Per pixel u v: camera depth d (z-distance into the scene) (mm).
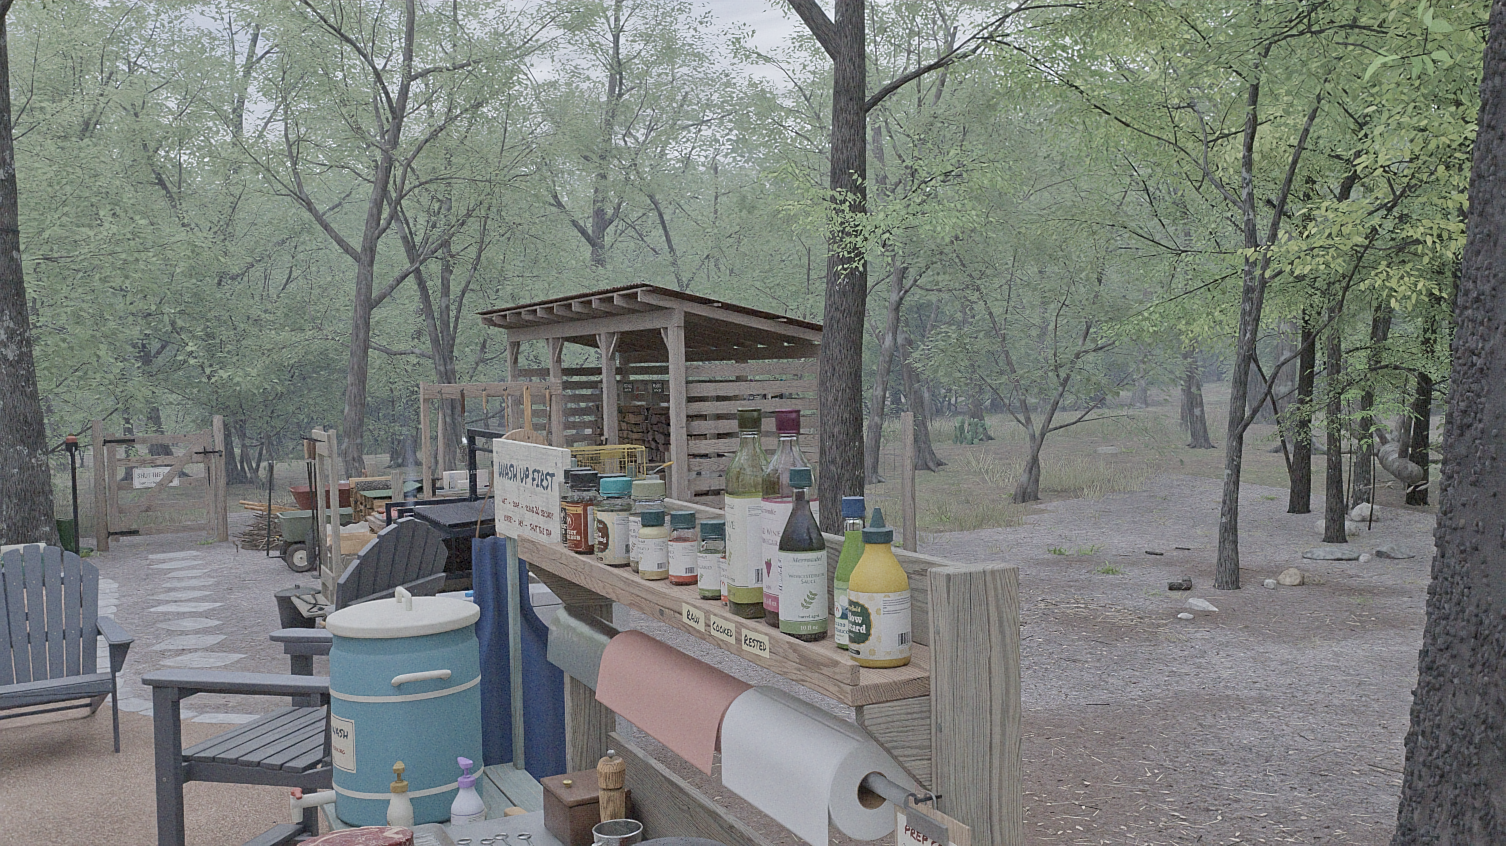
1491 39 3236
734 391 10730
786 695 1619
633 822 2194
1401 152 6992
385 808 2677
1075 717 6306
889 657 1361
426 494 8178
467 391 8253
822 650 1359
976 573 1311
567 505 2254
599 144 22847
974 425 21130
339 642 2717
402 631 2662
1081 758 5657
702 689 1755
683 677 1819
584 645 2197
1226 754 5682
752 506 1636
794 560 1494
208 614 9598
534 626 3244
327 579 8123
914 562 1479
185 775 3733
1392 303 7977
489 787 2951
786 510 1564
